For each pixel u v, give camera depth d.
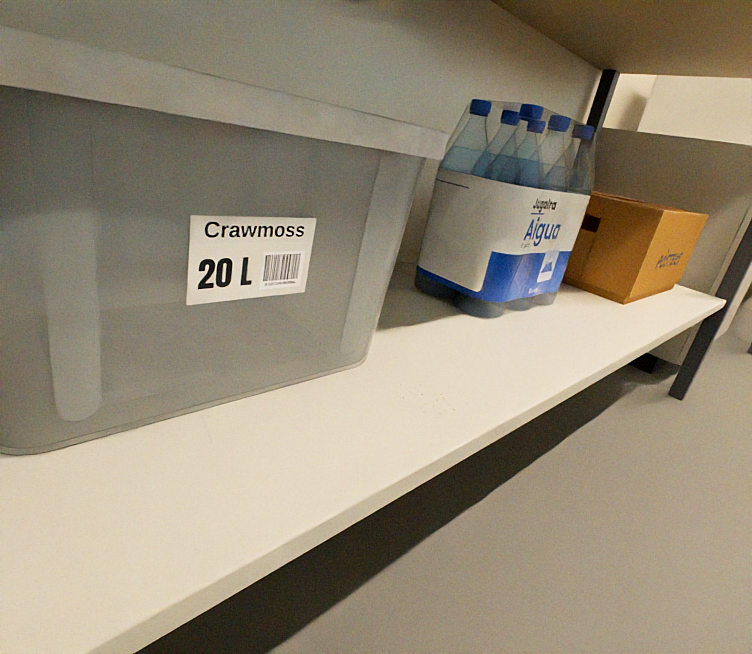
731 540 0.806
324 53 0.759
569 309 0.847
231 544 0.261
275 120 0.284
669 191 1.356
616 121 1.600
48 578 0.225
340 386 0.444
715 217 1.282
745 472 1.023
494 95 1.097
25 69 0.198
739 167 1.230
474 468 0.861
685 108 1.443
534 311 0.794
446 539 0.692
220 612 0.531
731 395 1.426
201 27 0.622
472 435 0.407
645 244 0.901
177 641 0.494
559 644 0.570
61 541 0.244
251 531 0.271
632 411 1.200
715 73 1.175
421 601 0.590
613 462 0.964
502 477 0.852
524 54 1.115
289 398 0.409
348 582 0.596
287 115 0.288
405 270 0.892
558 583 0.655
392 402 0.434
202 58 0.638
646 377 1.436
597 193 1.125
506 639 0.564
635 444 1.048
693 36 0.939
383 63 0.846
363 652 0.519
